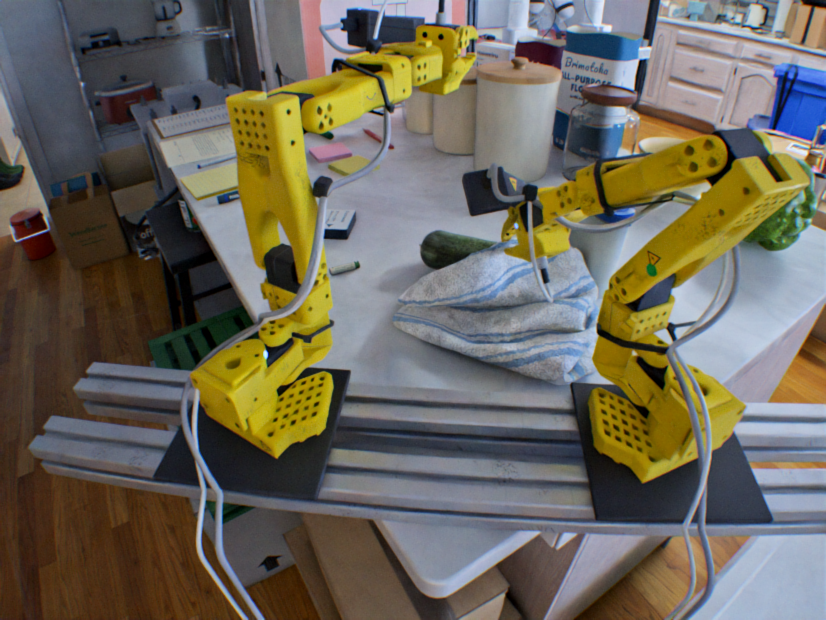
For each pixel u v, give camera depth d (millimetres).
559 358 491
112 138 2840
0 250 2637
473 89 952
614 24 2476
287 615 1127
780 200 257
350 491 365
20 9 2208
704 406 305
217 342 1273
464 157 1030
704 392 340
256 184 339
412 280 661
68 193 2361
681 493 347
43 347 1928
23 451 1496
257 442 383
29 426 1584
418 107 1115
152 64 2752
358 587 734
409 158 1029
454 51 455
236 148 330
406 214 818
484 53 1200
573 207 389
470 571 358
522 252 504
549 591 750
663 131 4132
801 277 659
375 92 370
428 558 361
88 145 2780
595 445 384
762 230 678
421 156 1038
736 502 338
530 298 562
